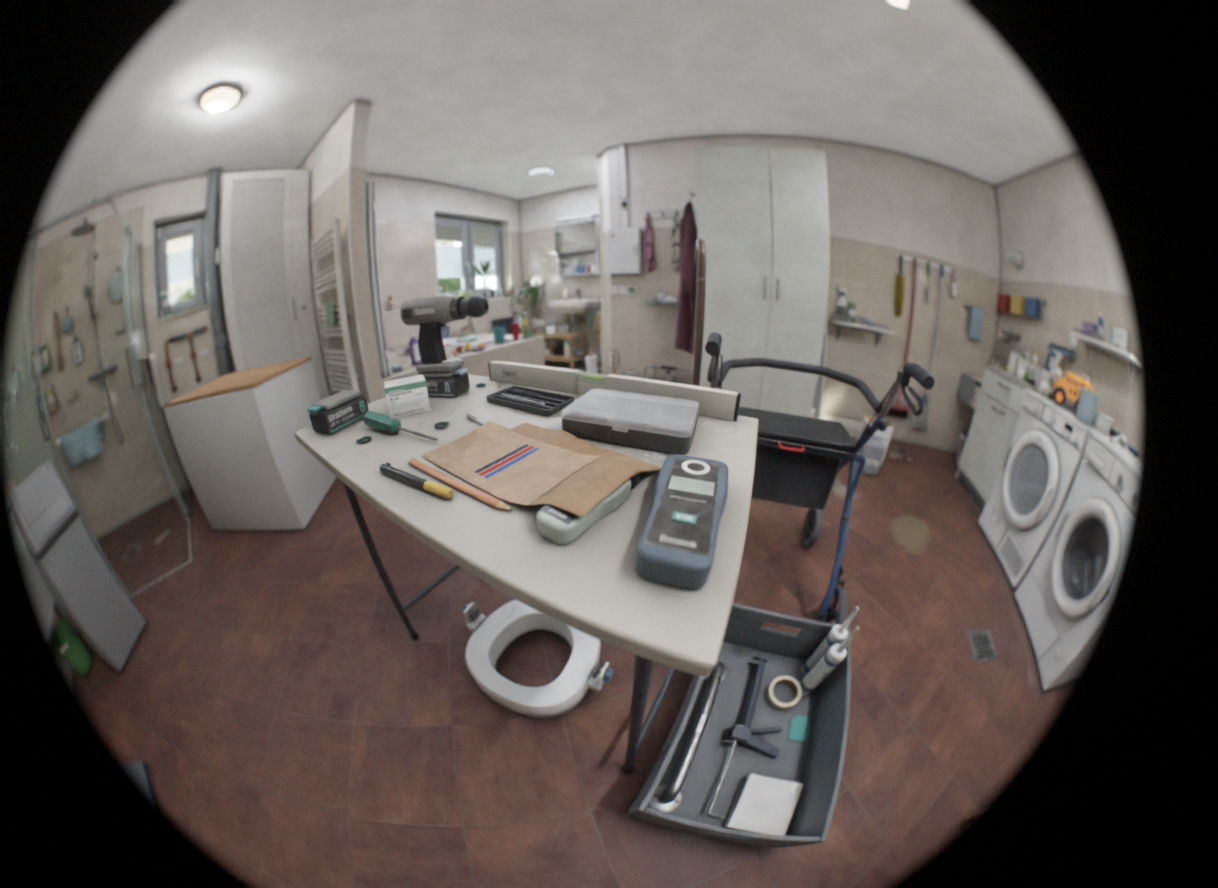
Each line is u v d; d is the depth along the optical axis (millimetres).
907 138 995
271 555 1109
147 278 923
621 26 868
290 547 1187
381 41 742
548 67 1241
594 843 322
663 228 2538
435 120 1700
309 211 1745
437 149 2204
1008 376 824
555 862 272
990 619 439
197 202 1096
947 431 1681
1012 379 784
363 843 214
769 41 748
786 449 857
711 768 459
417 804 376
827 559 1088
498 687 675
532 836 340
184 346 1349
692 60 1079
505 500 366
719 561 264
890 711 417
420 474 418
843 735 335
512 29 876
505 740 594
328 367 1939
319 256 1610
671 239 2514
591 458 438
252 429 1100
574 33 936
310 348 2029
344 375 1806
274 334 1761
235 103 601
